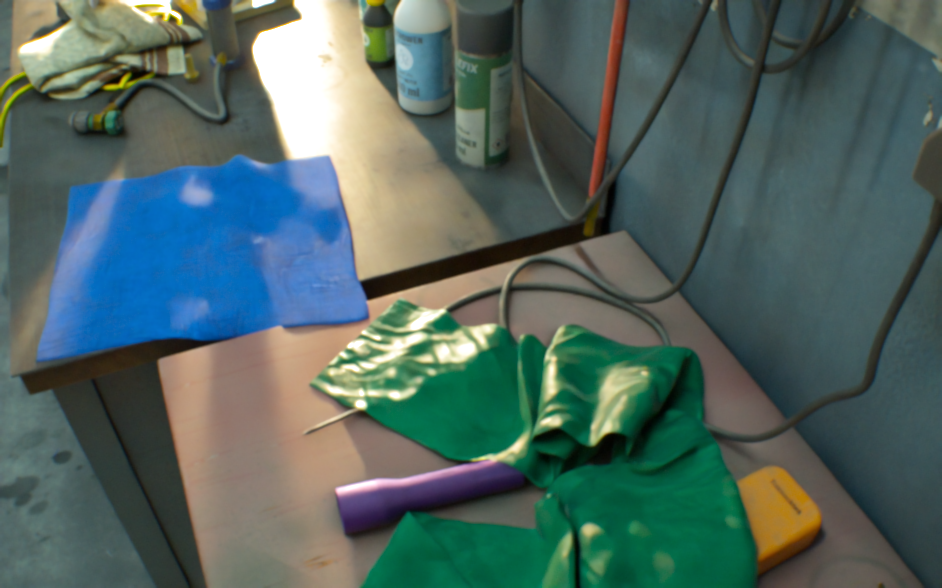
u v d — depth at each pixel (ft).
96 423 2.850
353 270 2.855
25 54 3.731
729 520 1.960
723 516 1.974
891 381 1.972
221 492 2.214
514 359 2.482
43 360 2.549
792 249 2.205
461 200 3.143
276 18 4.279
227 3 3.698
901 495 2.027
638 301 2.640
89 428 2.852
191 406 2.427
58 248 2.946
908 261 1.826
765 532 1.989
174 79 3.826
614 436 2.354
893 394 1.975
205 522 2.146
